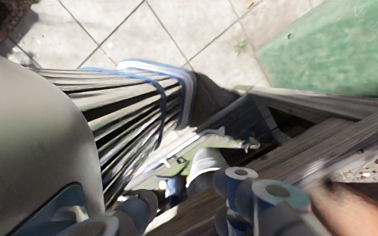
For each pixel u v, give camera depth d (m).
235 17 0.809
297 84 0.663
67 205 0.082
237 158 0.840
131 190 0.904
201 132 0.733
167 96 0.472
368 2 0.279
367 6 0.282
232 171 0.081
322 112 0.286
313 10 0.595
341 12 0.332
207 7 0.785
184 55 0.881
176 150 0.764
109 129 0.183
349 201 0.165
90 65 0.875
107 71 0.388
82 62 0.867
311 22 0.426
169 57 0.876
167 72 0.704
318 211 0.187
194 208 0.297
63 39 0.815
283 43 0.572
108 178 0.197
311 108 0.310
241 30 0.833
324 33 0.392
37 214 0.065
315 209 0.192
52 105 0.080
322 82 0.515
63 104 0.089
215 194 0.291
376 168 0.190
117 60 0.869
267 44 0.731
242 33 0.839
